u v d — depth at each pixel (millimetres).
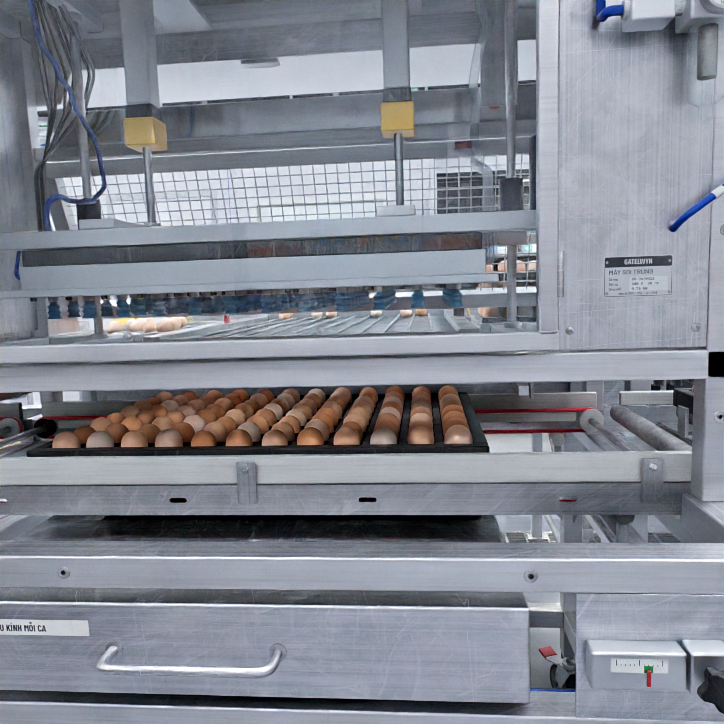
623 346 870
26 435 1499
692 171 835
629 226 850
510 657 734
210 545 792
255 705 782
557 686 1846
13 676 795
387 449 1003
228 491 1010
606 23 822
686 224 844
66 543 814
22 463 1040
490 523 1007
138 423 1201
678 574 709
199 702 792
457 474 978
